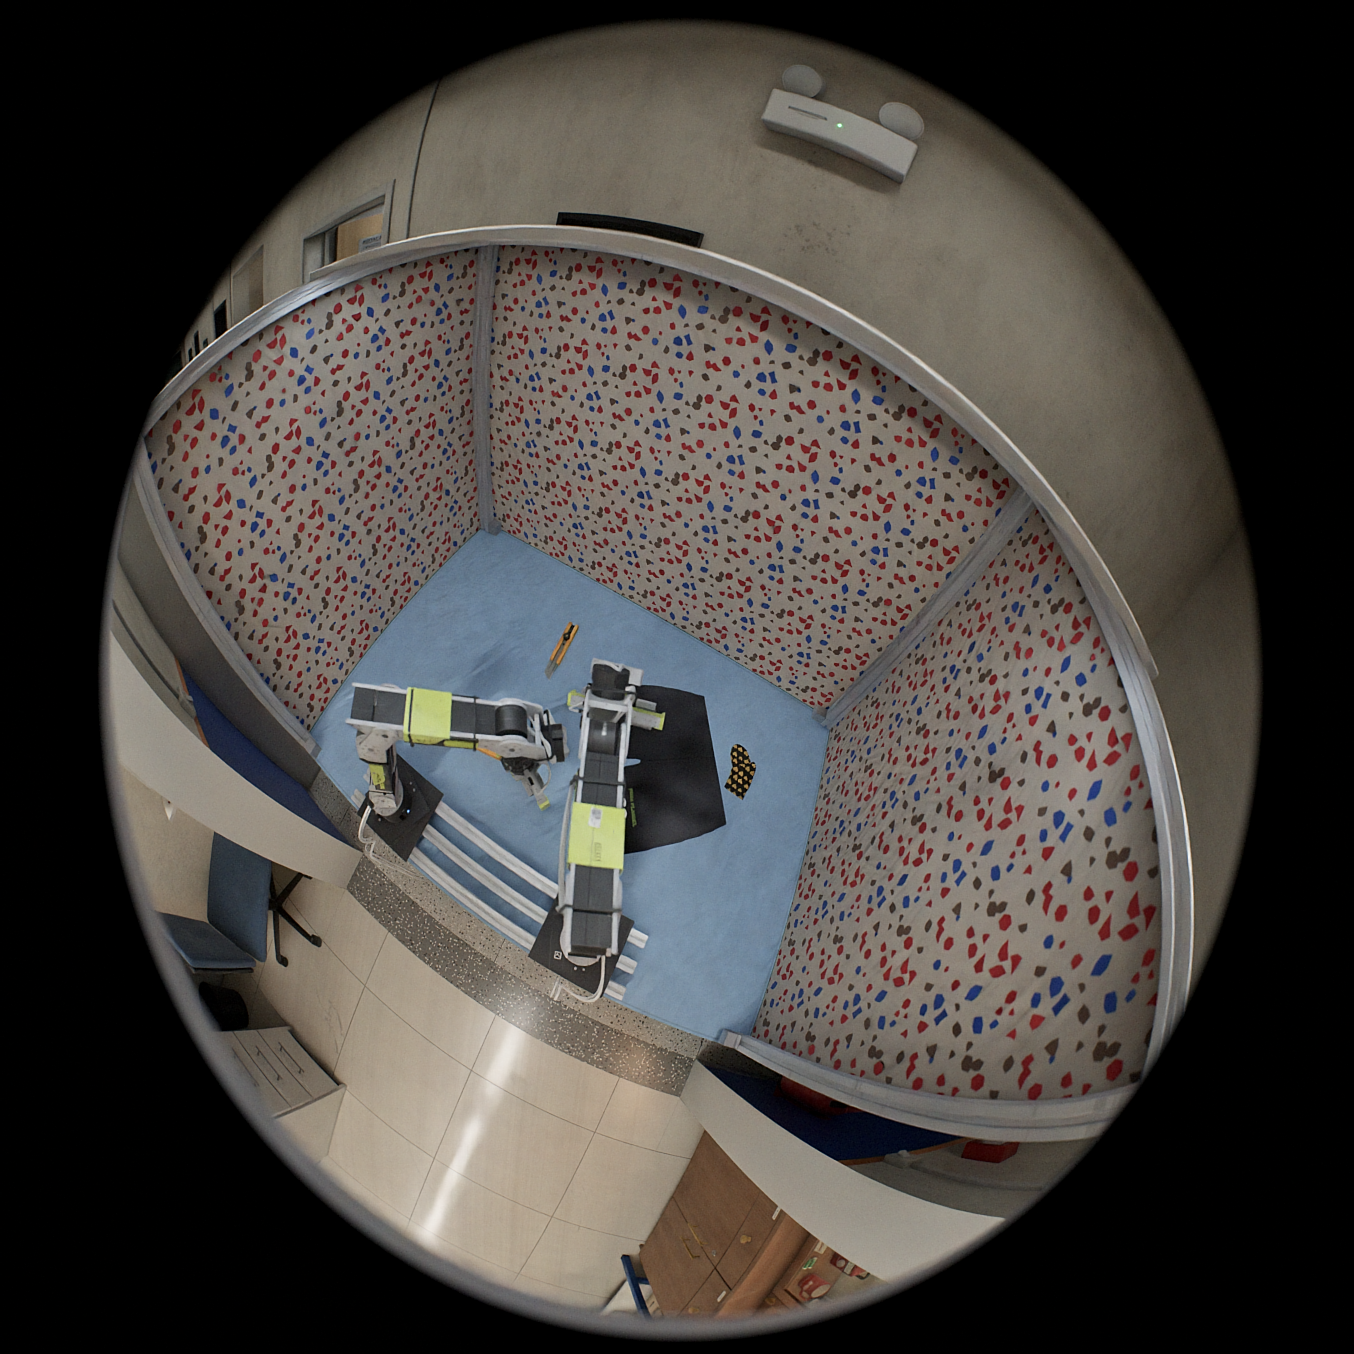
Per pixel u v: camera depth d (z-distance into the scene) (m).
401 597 1.024
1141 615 0.553
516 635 1.129
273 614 0.541
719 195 0.466
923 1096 0.253
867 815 0.825
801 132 0.268
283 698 0.638
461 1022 1.143
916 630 0.885
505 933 0.723
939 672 0.764
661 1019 0.739
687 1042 1.368
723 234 0.538
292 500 0.488
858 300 0.549
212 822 0.440
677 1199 0.812
